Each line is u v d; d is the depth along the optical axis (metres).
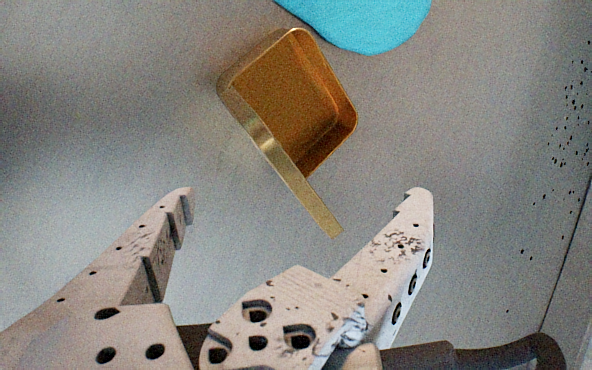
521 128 0.339
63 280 0.167
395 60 0.258
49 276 0.164
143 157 0.182
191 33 0.189
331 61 0.233
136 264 0.112
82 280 0.106
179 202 0.143
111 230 0.177
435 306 0.305
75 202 0.168
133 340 0.076
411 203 0.140
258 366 0.072
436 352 0.090
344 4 0.230
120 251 0.117
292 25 0.217
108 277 0.107
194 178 0.196
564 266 0.408
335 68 0.234
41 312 0.094
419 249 0.121
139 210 0.183
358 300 0.089
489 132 0.316
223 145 0.203
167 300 0.194
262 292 0.087
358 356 0.088
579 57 0.379
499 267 0.346
